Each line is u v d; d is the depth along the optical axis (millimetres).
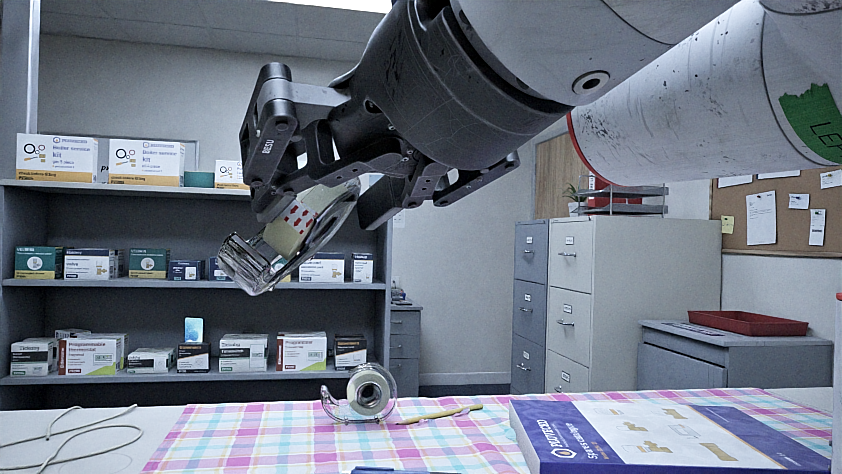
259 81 220
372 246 2185
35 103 1965
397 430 704
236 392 2087
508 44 167
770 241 2232
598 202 2948
